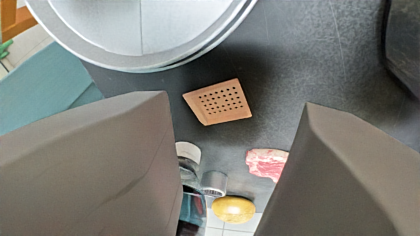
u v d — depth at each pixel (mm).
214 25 59
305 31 65
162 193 54
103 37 76
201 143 154
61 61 184
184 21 64
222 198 241
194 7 59
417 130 74
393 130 83
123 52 81
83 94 233
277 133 121
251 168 150
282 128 116
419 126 71
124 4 62
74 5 64
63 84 190
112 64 77
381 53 55
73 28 75
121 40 76
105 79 121
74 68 205
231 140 141
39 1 59
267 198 227
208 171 193
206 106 118
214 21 61
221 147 152
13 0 138
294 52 74
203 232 107
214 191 201
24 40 1135
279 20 65
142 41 75
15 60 1377
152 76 109
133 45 77
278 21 66
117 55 82
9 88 124
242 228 287
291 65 80
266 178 179
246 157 143
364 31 53
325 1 52
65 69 191
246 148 144
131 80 116
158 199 50
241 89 94
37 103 157
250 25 71
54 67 175
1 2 123
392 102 70
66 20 71
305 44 69
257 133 127
